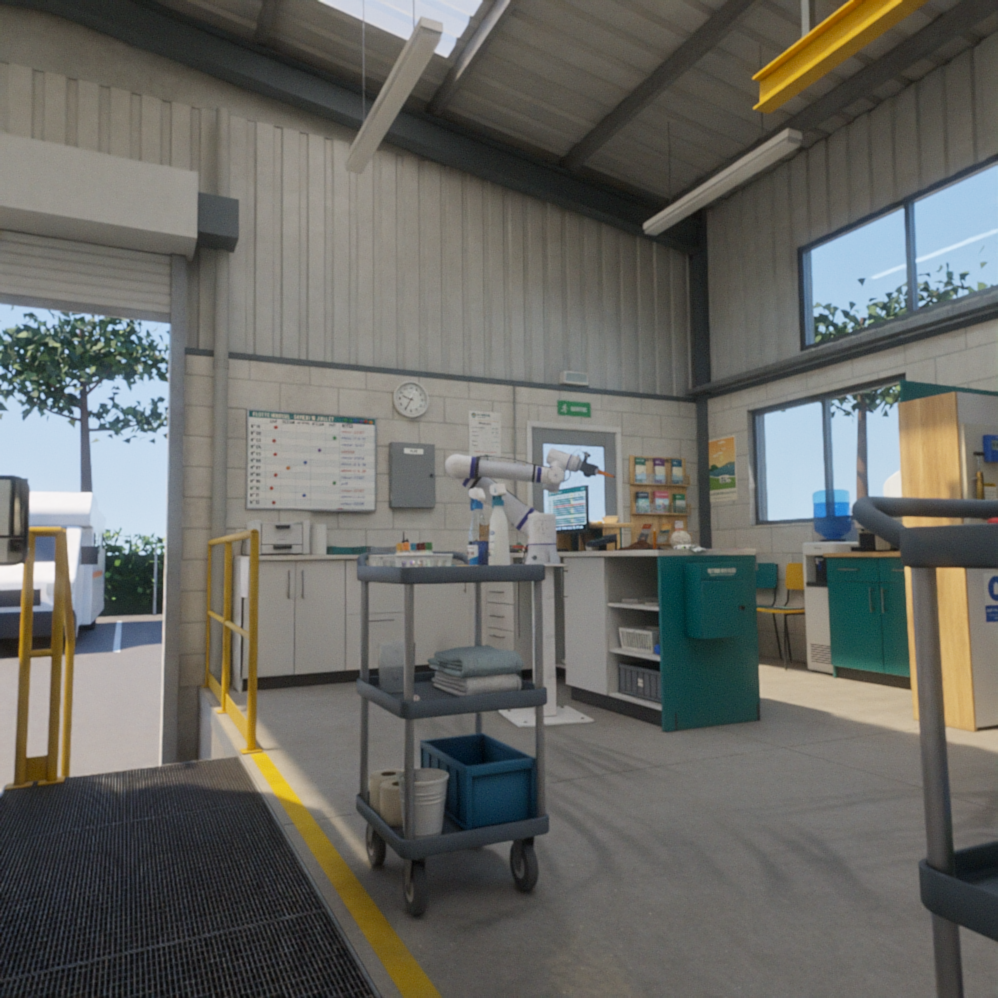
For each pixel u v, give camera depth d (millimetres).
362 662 2329
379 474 6298
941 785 837
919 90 5733
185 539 5636
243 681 5343
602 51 5856
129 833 2623
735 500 7219
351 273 6389
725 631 3983
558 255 7243
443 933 1873
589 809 2764
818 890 2097
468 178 6905
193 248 5559
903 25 5277
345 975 1695
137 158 5750
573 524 5510
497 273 6951
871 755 3482
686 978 1668
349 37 5982
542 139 6954
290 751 3650
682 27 5540
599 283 7448
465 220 6875
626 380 7479
